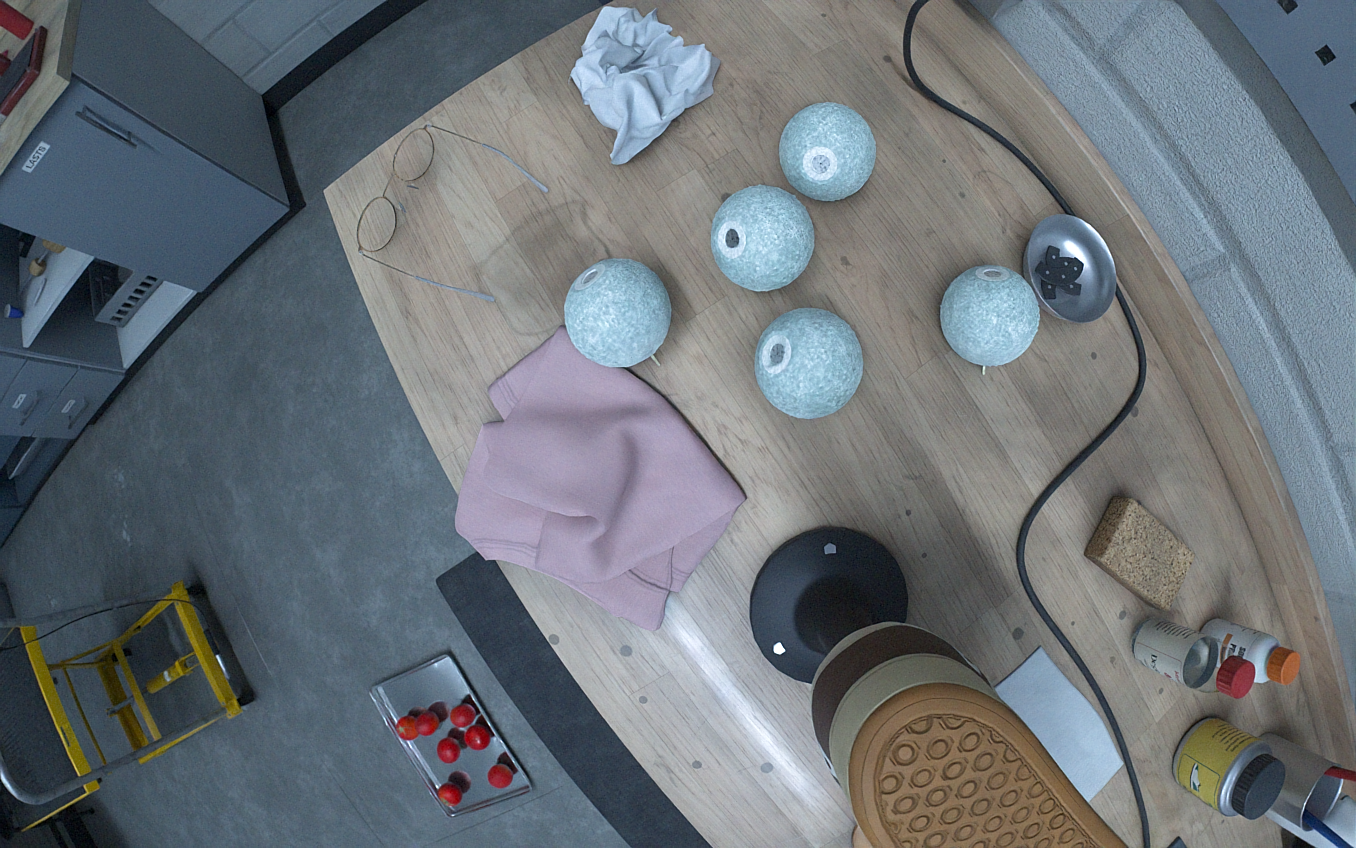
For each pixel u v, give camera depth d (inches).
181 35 37.47
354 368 51.23
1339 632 12.56
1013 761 5.78
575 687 46.12
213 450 48.98
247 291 52.47
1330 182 8.62
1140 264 15.80
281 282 52.74
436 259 16.82
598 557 14.41
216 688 39.97
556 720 45.40
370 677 45.45
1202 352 14.84
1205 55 10.25
